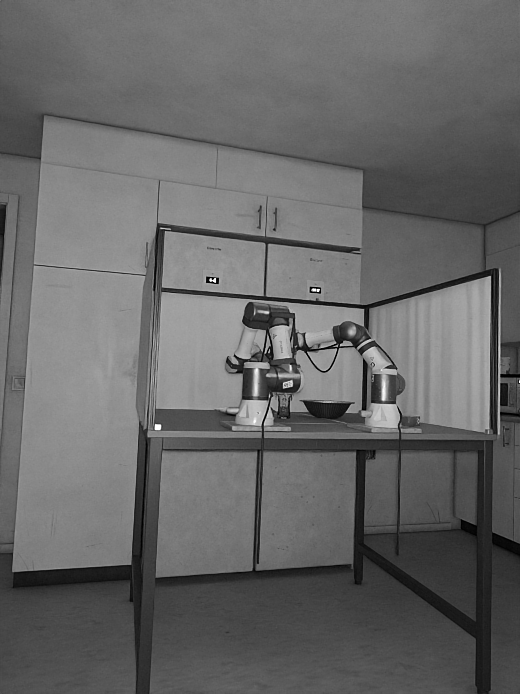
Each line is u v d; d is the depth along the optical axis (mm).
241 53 2013
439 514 3748
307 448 1603
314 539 2785
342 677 1813
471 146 2708
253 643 2023
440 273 3861
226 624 2170
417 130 2561
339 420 2165
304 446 1600
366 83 2179
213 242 2711
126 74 2184
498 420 1799
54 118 2563
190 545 2593
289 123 2543
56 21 1872
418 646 2051
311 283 2859
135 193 2647
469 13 1749
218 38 1929
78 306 2537
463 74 2090
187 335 2535
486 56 1971
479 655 1748
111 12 1814
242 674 1807
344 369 2763
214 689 1713
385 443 1677
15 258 3018
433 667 1901
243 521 2678
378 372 1767
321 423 1963
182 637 2047
